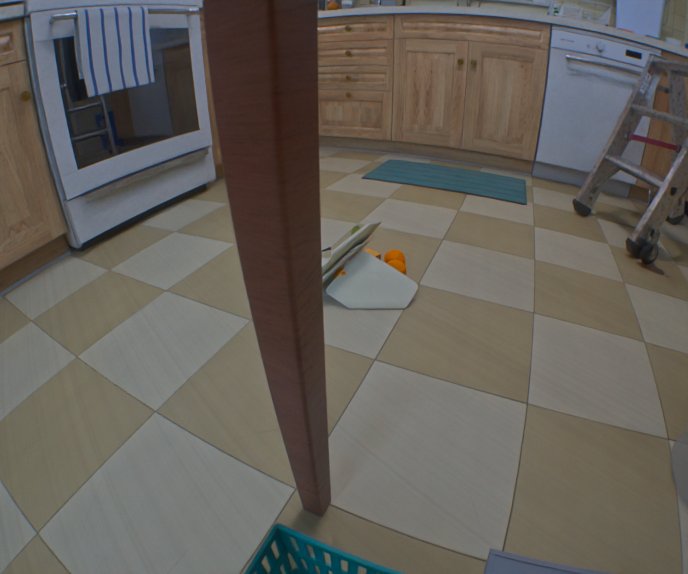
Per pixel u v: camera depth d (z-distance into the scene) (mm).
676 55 1131
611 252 1123
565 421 569
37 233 977
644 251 1028
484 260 1056
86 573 348
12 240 896
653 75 1023
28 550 350
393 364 708
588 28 1282
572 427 557
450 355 725
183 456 531
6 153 796
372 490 491
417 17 1649
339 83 2052
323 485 419
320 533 437
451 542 419
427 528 438
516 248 1126
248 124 180
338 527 445
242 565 395
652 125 1390
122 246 1192
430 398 634
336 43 1912
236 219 222
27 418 556
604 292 908
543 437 547
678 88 1033
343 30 1851
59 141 916
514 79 1626
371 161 2067
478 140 1896
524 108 1690
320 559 342
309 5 162
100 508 436
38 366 680
